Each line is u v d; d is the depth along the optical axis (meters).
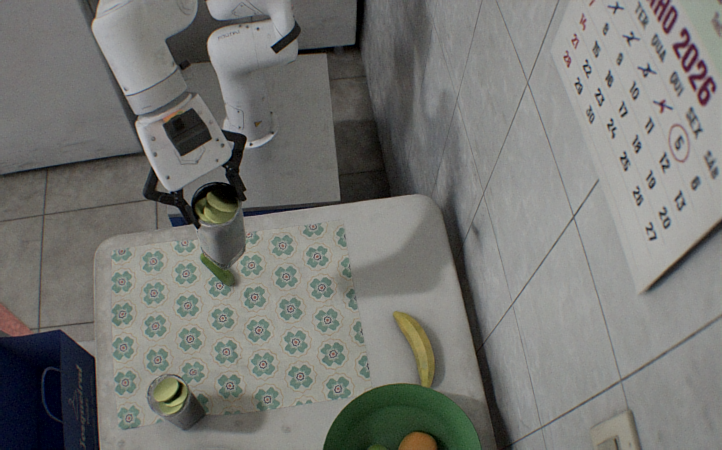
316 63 1.559
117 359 1.150
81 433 1.211
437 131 1.371
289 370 1.154
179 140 0.721
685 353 0.531
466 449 1.048
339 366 1.161
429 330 1.195
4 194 2.087
